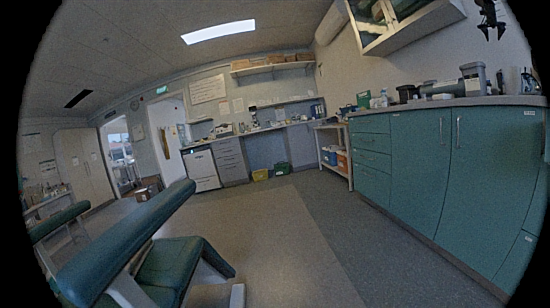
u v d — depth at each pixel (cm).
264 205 170.2
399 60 102.4
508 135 18.0
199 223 146.4
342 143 249.3
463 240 35.9
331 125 186.6
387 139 85.9
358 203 133.9
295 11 165.6
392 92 123.7
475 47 36.8
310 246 95.9
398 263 61.0
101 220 151.5
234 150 240.2
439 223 51.1
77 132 160.1
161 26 121.0
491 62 30.4
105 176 235.8
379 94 142.5
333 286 61.6
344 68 191.8
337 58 200.2
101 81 146.2
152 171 275.6
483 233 26.5
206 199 213.4
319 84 289.3
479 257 25.4
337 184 186.7
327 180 206.4
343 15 134.2
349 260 75.8
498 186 22.6
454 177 43.4
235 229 130.4
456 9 30.8
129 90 229.9
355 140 124.4
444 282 36.4
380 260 68.0
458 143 38.5
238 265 86.8
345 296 54.0
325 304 52.6
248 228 129.9
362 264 69.9
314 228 114.7
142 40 126.0
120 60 134.7
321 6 157.8
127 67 159.4
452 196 44.4
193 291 64.1
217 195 223.8
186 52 201.0
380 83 136.0
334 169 197.4
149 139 263.9
